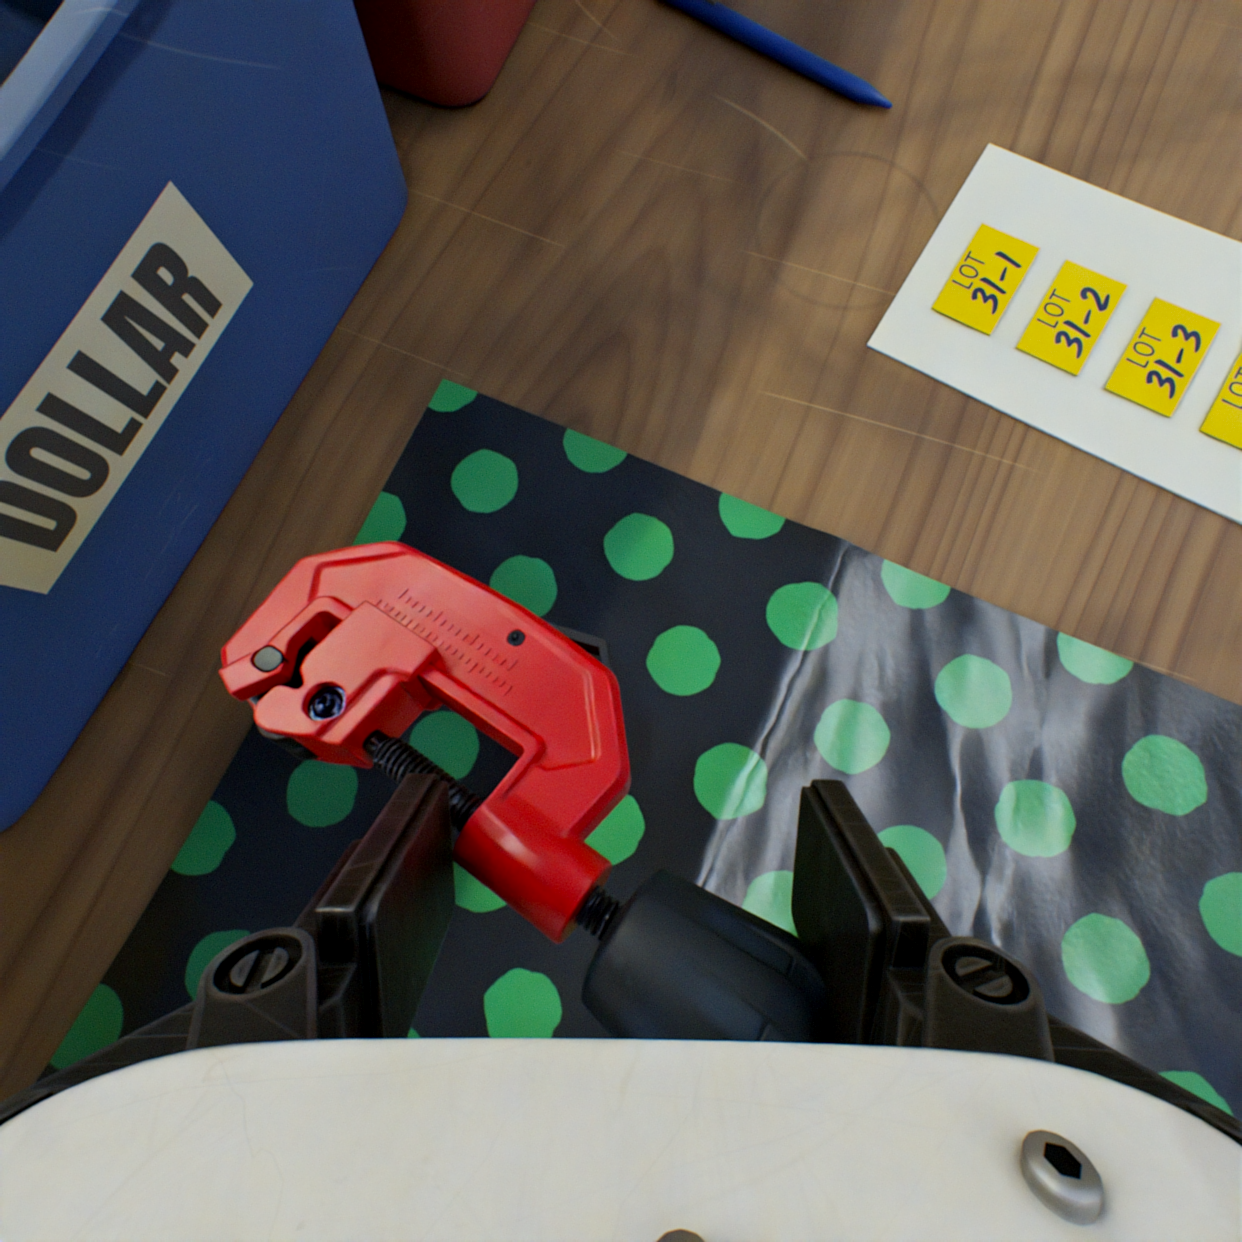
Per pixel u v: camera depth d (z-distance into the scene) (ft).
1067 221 0.983
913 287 0.970
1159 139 1.010
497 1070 0.170
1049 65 1.043
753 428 0.939
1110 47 1.045
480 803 0.431
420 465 0.941
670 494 0.918
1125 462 0.907
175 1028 0.258
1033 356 0.942
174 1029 0.258
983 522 0.901
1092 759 0.831
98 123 0.574
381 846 0.327
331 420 0.962
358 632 0.472
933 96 1.040
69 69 0.525
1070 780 0.826
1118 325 0.947
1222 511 0.889
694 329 0.973
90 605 0.786
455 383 0.965
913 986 0.281
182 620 0.909
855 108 1.041
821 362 0.956
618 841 0.829
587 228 1.014
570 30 1.088
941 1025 0.241
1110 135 1.015
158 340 0.708
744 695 0.856
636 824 0.833
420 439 0.949
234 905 0.830
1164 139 1.010
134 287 0.659
